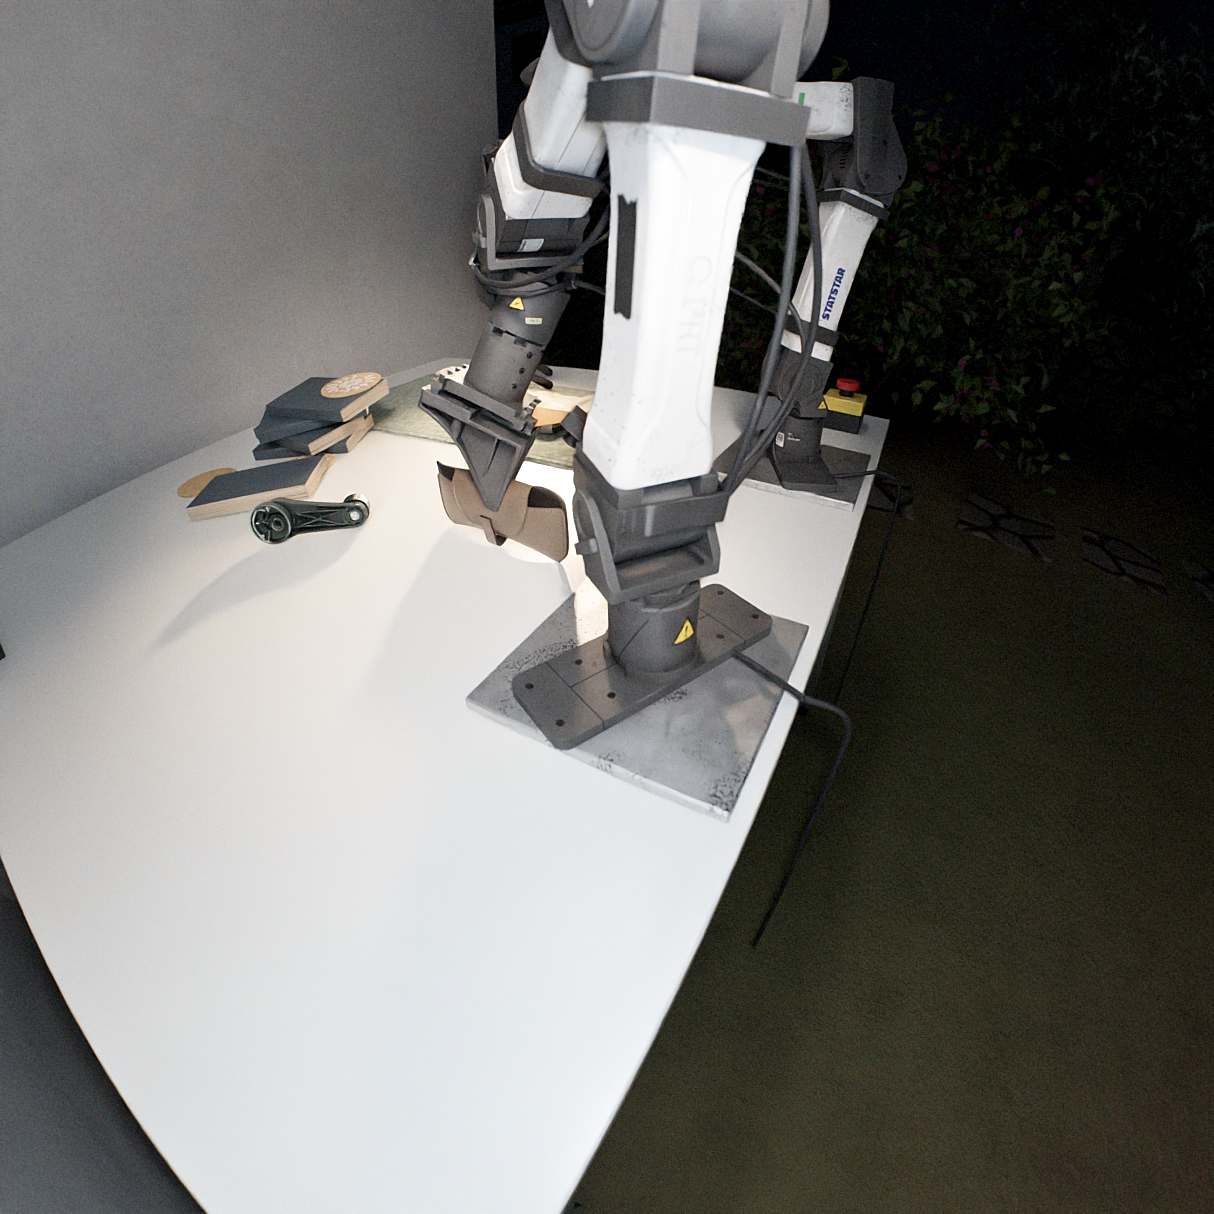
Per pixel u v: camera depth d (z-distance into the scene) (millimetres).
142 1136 414
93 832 264
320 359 1108
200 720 350
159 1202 324
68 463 680
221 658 406
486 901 264
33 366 582
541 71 247
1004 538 2172
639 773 321
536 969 236
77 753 311
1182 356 3325
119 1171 320
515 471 530
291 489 629
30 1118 277
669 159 186
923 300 2034
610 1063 202
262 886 256
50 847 249
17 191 462
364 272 1131
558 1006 222
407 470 718
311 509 561
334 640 429
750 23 153
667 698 370
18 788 278
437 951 240
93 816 273
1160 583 1919
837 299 577
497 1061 201
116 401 729
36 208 498
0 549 575
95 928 217
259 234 865
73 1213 220
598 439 300
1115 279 2885
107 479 752
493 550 545
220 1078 175
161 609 459
